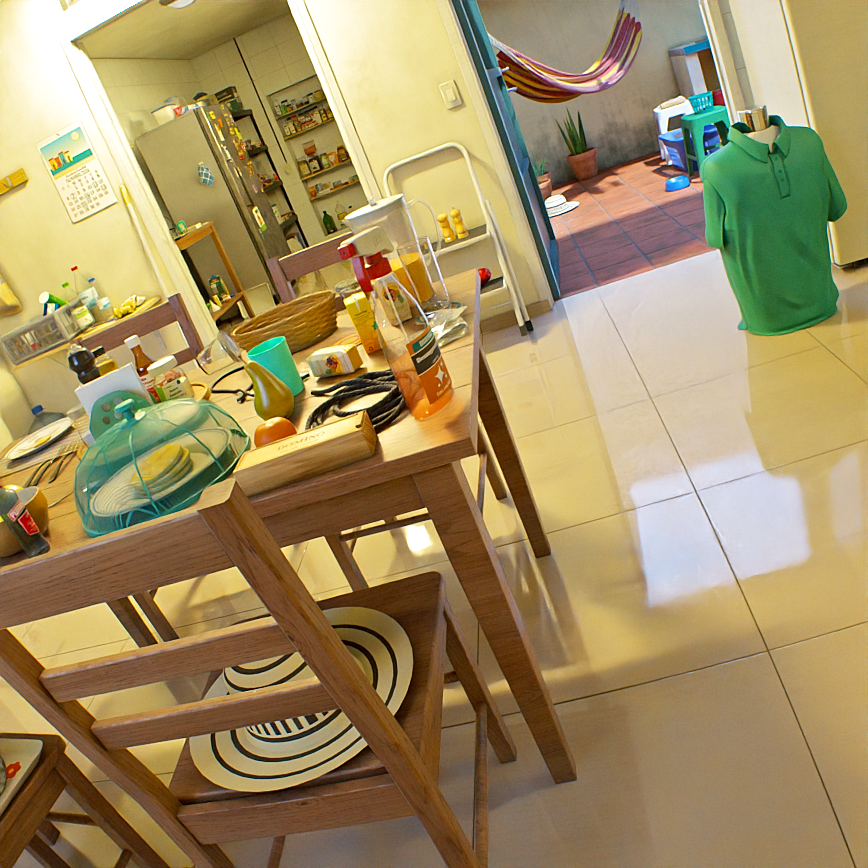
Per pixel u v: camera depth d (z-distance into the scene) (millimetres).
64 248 3605
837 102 2409
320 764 907
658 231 4140
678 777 1184
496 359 3265
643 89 6270
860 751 1077
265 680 936
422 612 1125
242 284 6412
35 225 3556
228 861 985
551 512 2054
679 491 1911
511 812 1249
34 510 1125
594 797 1214
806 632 1343
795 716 1193
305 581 2210
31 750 1135
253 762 954
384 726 784
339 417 1128
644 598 1611
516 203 3359
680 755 1221
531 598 1761
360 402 1153
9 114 3299
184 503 1036
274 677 935
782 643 1345
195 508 642
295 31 7568
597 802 1202
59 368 3923
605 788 1222
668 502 1888
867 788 1015
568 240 4690
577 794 1233
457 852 892
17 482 1539
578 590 1722
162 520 646
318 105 7979
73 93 3244
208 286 6440
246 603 2220
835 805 1016
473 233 3303
